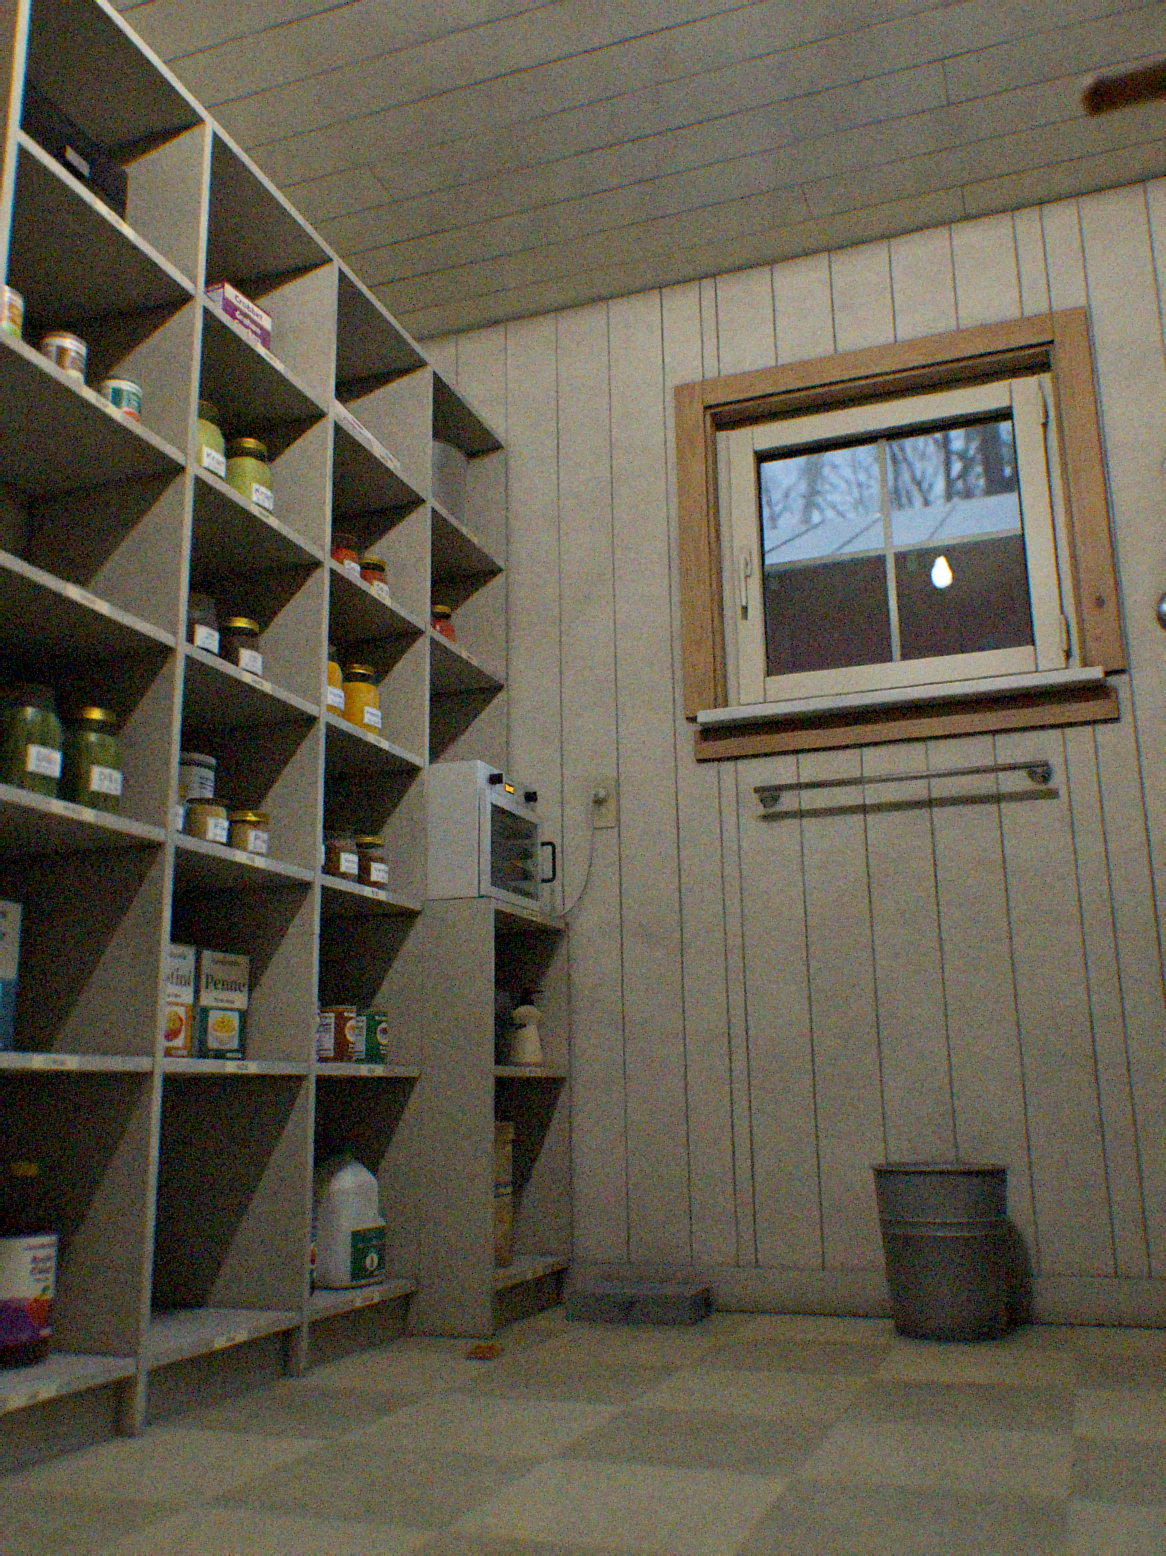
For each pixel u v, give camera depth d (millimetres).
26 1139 1988
